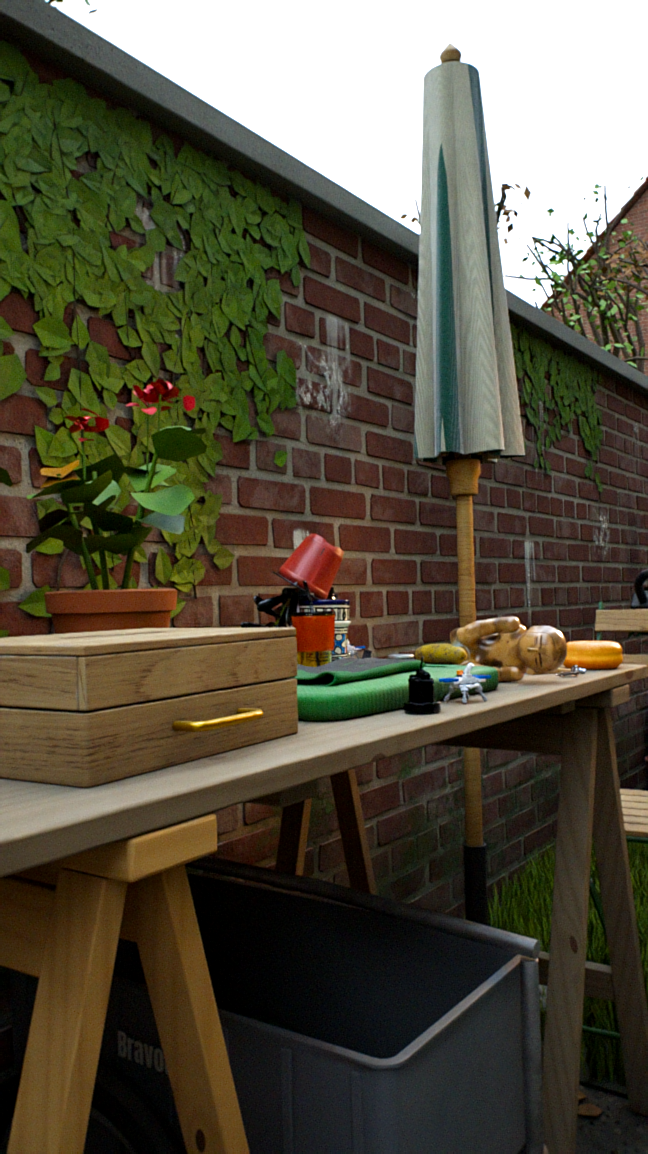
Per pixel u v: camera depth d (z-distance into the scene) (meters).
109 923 0.581
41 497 1.349
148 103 1.519
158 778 0.637
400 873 2.138
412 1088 0.868
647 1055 1.483
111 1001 1.043
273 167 1.775
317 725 0.876
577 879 1.280
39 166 1.357
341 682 0.982
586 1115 1.526
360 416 2.063
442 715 0.923
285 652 0.814
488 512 2.601
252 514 1.745
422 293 1.973
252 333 1.750
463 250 1.928
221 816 1.638
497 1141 1.020
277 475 1.813
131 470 1.186
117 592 1.051
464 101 1.941
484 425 1.883
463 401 1.924
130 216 1.503
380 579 2.109
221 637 0.736
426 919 1.109
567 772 1.328
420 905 2.202
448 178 1.929
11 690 0.646
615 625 1.925
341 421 2.007
